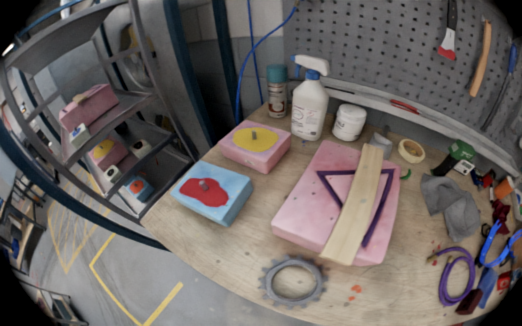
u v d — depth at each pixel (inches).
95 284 24.32
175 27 13.70
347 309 7.37
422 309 4.99
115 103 20.89
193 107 23.99
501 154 9.58
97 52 19.75
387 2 8.89
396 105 16.03
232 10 17.94
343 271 9.88
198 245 12.01
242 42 22.25
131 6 8.79
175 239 12.28
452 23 5.36
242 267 10.74
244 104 32.97
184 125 32.00
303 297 8.46
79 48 23.02
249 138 17.65
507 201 7.99
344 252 8.01
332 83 20.68
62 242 31.61
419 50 11.28
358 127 18.06
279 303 8.31
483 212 9.39
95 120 18.57
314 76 14.40
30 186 51.05
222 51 22.95
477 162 14.60
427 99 15.42
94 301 18.27
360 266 9.93
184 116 29.31
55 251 26.27
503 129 7.96
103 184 19.23
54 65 17.65
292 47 19.19
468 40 5.80
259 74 25.99
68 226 38.65
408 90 15.71
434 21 7.31
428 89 13.90
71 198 10.11
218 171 14.70
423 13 7.42
